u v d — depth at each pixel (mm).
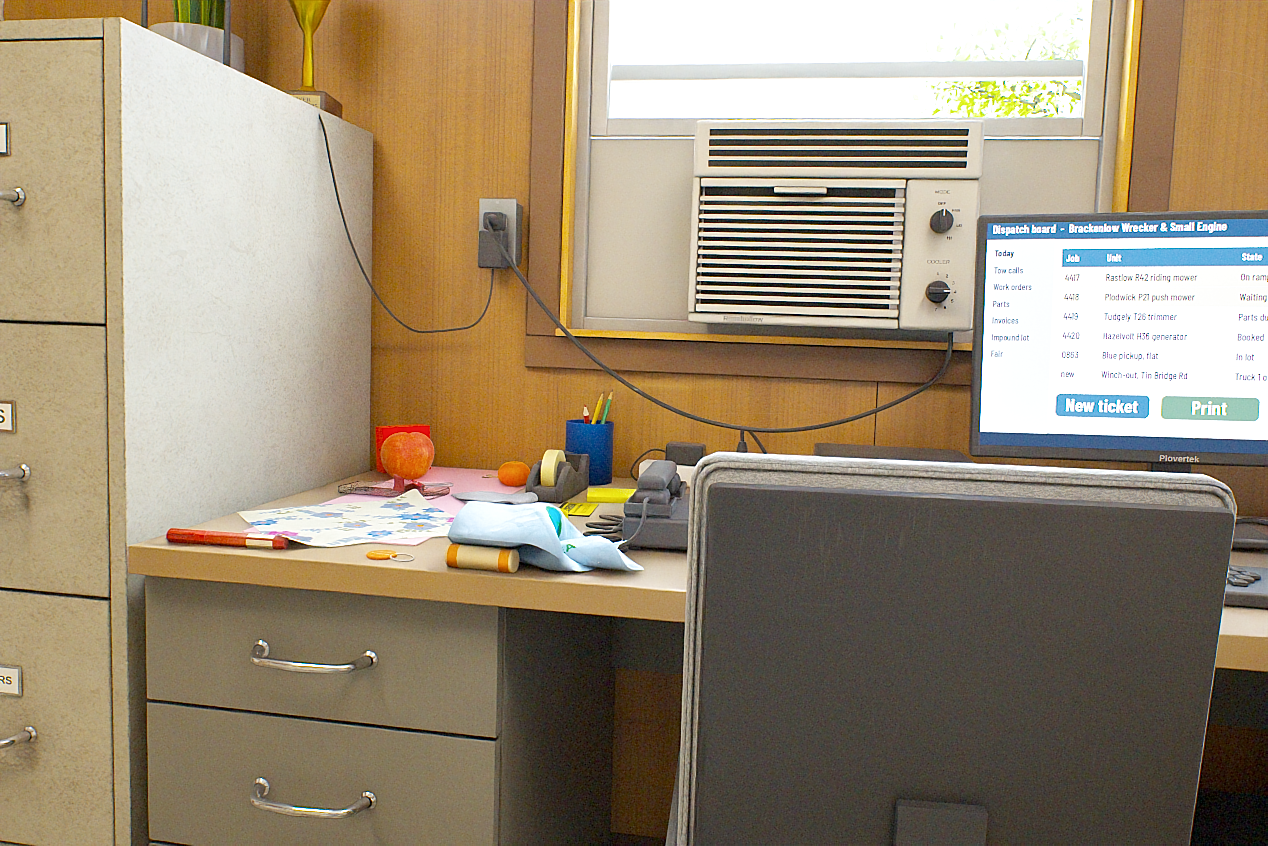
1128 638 751
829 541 764
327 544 1098
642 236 1689
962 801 789
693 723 836
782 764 801
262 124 1355
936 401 1578
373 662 1046
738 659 789
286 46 1724
